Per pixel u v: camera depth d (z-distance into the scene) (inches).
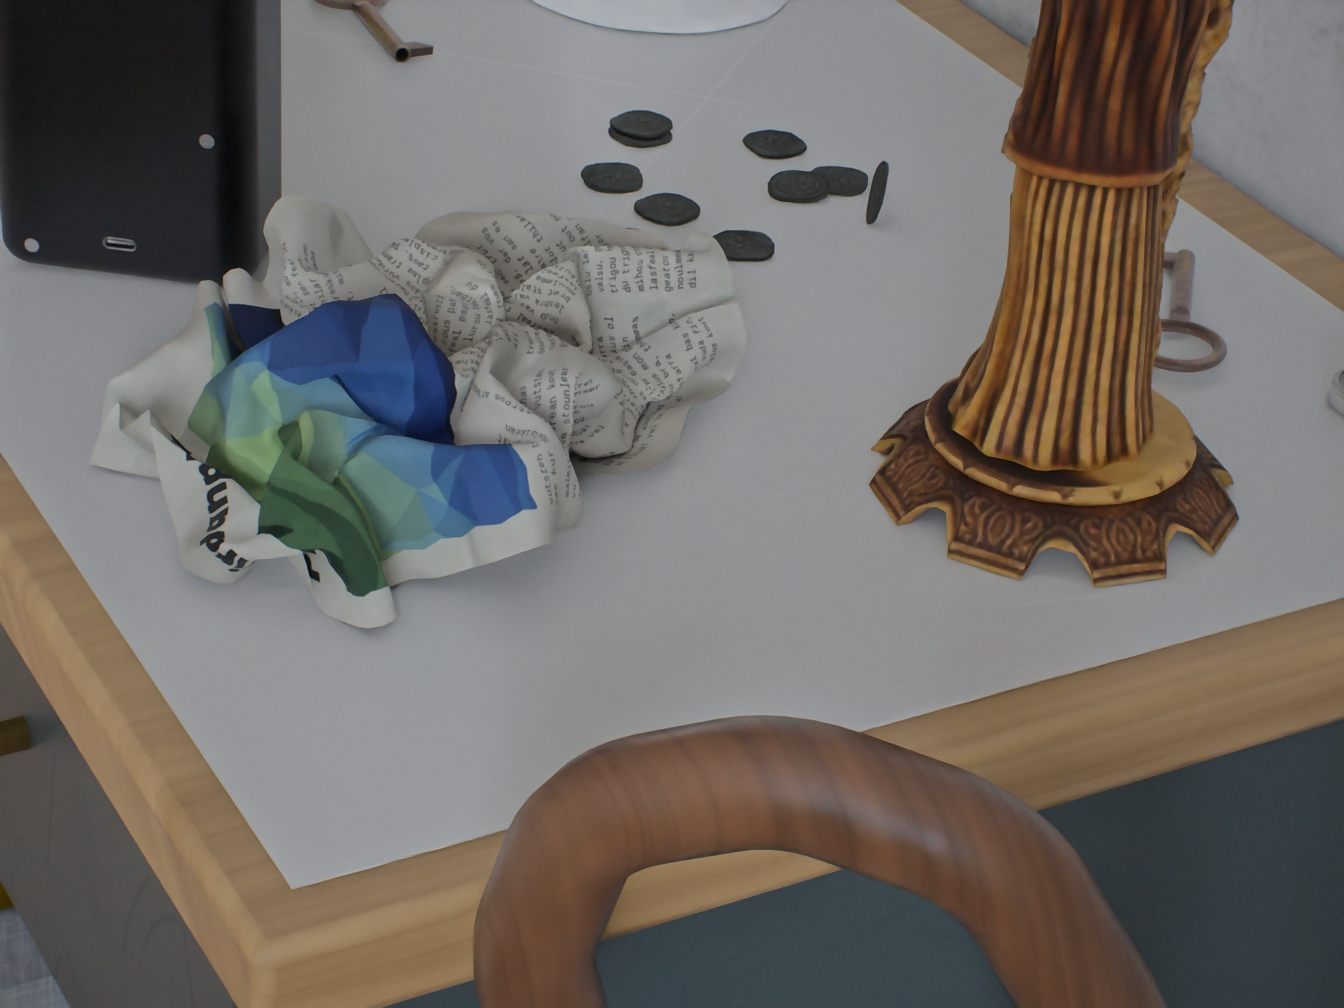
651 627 27.61
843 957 28.40
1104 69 27.32
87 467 29.37
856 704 26.77
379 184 34.87
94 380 30.77
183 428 29.58
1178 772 29.43
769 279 33.45
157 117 31.45
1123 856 29.65
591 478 29.72
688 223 34.49
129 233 32.17
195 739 25.80
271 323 30.62
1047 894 20.56
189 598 27.58
